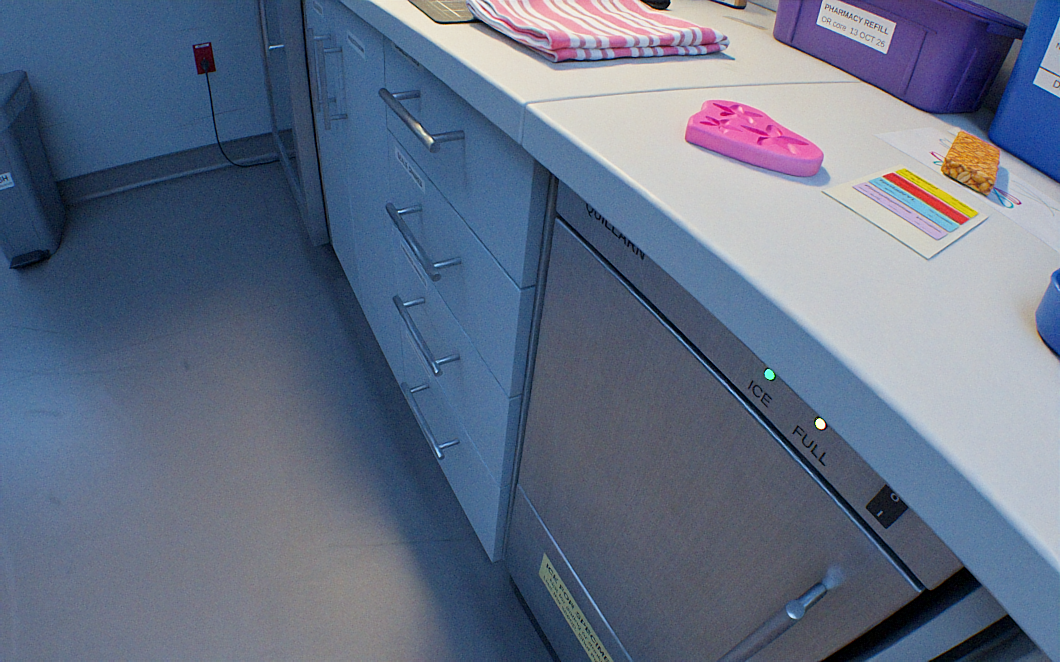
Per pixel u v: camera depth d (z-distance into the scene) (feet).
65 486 3.377
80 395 3.993
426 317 2.831
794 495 1.014
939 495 0.593
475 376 2.385
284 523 3.460
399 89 2.290
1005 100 1.456
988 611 0.682
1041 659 0.568
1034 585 0.484
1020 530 0.499
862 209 1.007
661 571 1.536
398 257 3.022
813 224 0.944
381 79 2.484
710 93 1.435
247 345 4.618
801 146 1.118
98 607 2.810
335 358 4.607
